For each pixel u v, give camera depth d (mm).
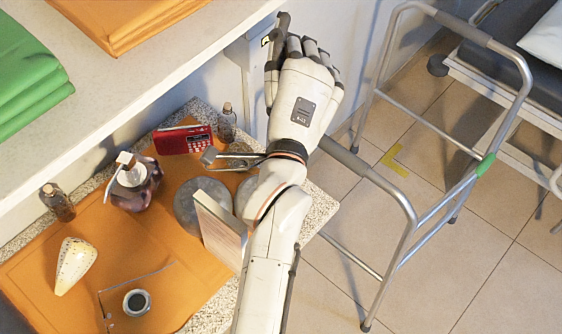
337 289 1855
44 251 957
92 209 1004
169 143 1032
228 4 619
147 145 1090
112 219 993
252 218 707
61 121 524
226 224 766
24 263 944
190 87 1136
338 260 1914
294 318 1798
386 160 2150
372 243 1952
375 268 1899
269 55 789
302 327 1782
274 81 771
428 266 1905
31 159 499
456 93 2349
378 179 1110
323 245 1945
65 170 979
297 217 704
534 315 1813
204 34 592
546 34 1517
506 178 2112
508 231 1985
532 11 1699
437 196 2063
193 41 586
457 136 2221
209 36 590
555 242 1963
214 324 892
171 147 1044
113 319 891
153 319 892
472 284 1871
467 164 1998
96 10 562
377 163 2143
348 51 1720
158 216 998
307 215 1006
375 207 2034
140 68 563
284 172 728
